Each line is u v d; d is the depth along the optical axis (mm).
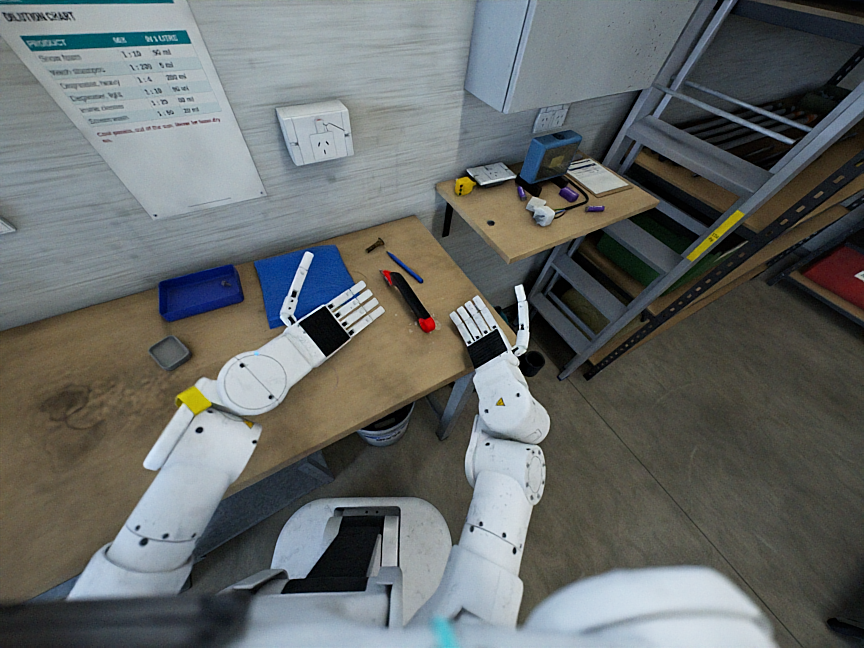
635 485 1329
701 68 1014
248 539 1135
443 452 1355
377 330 634
